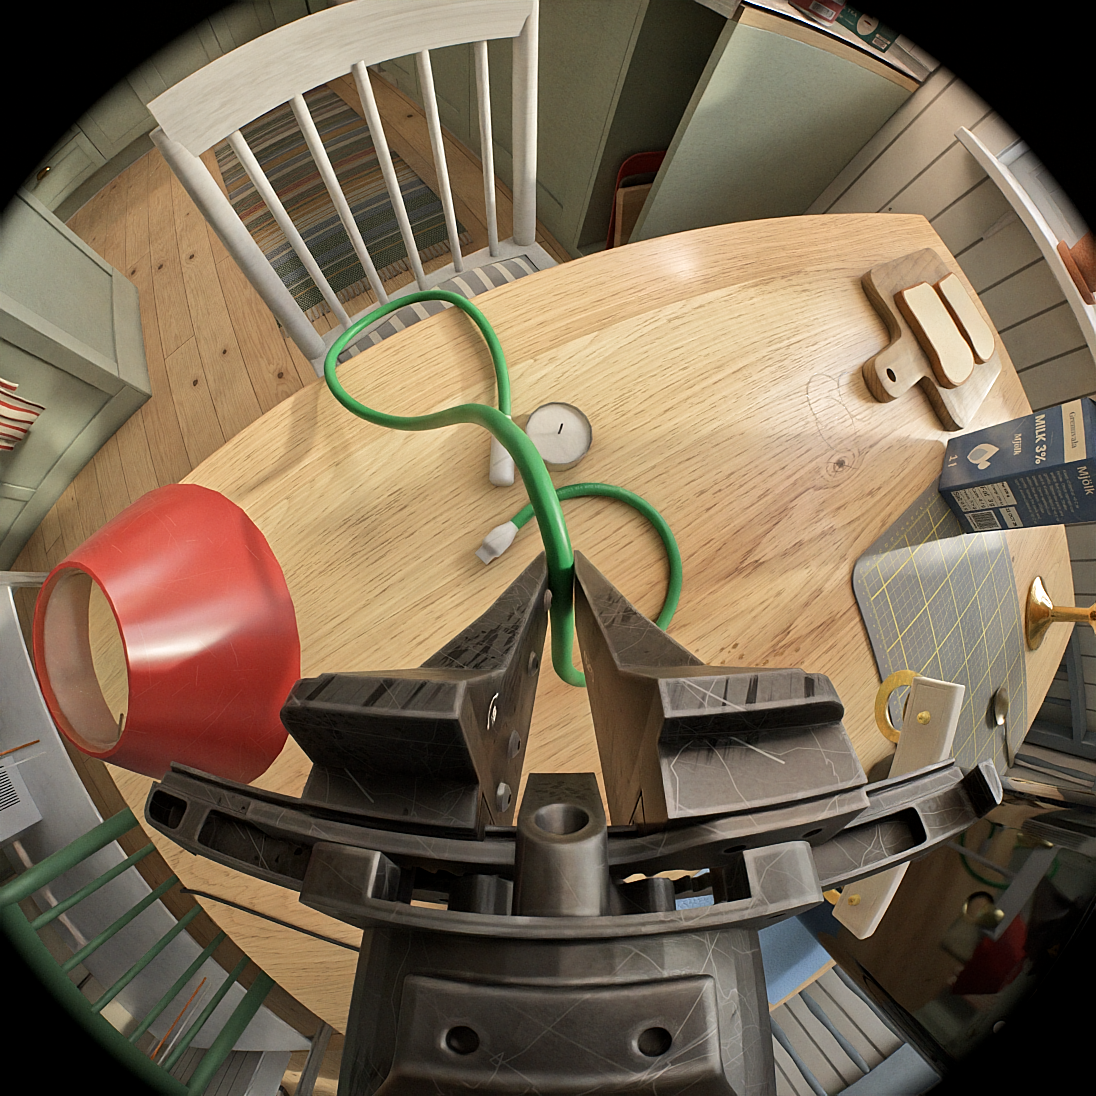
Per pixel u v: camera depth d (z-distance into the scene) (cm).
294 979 21.2
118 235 82.7
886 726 14.0
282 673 14.6
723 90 29.2
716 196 57.1
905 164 38.0
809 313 26.8
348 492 23.0
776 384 26.0
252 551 14.5
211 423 90.7
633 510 24.7
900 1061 21.3
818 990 52.8
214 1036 60.1
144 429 87.7
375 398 23.2
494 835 6.0
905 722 12.1
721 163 46.8
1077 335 26.2
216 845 5.4
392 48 17.0
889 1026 30.5
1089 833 6.1
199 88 10.4
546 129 61.3
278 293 37.0
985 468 22.2
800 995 52.0
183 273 88.4
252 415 92.3
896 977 11.8
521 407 24.1
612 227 77.9
